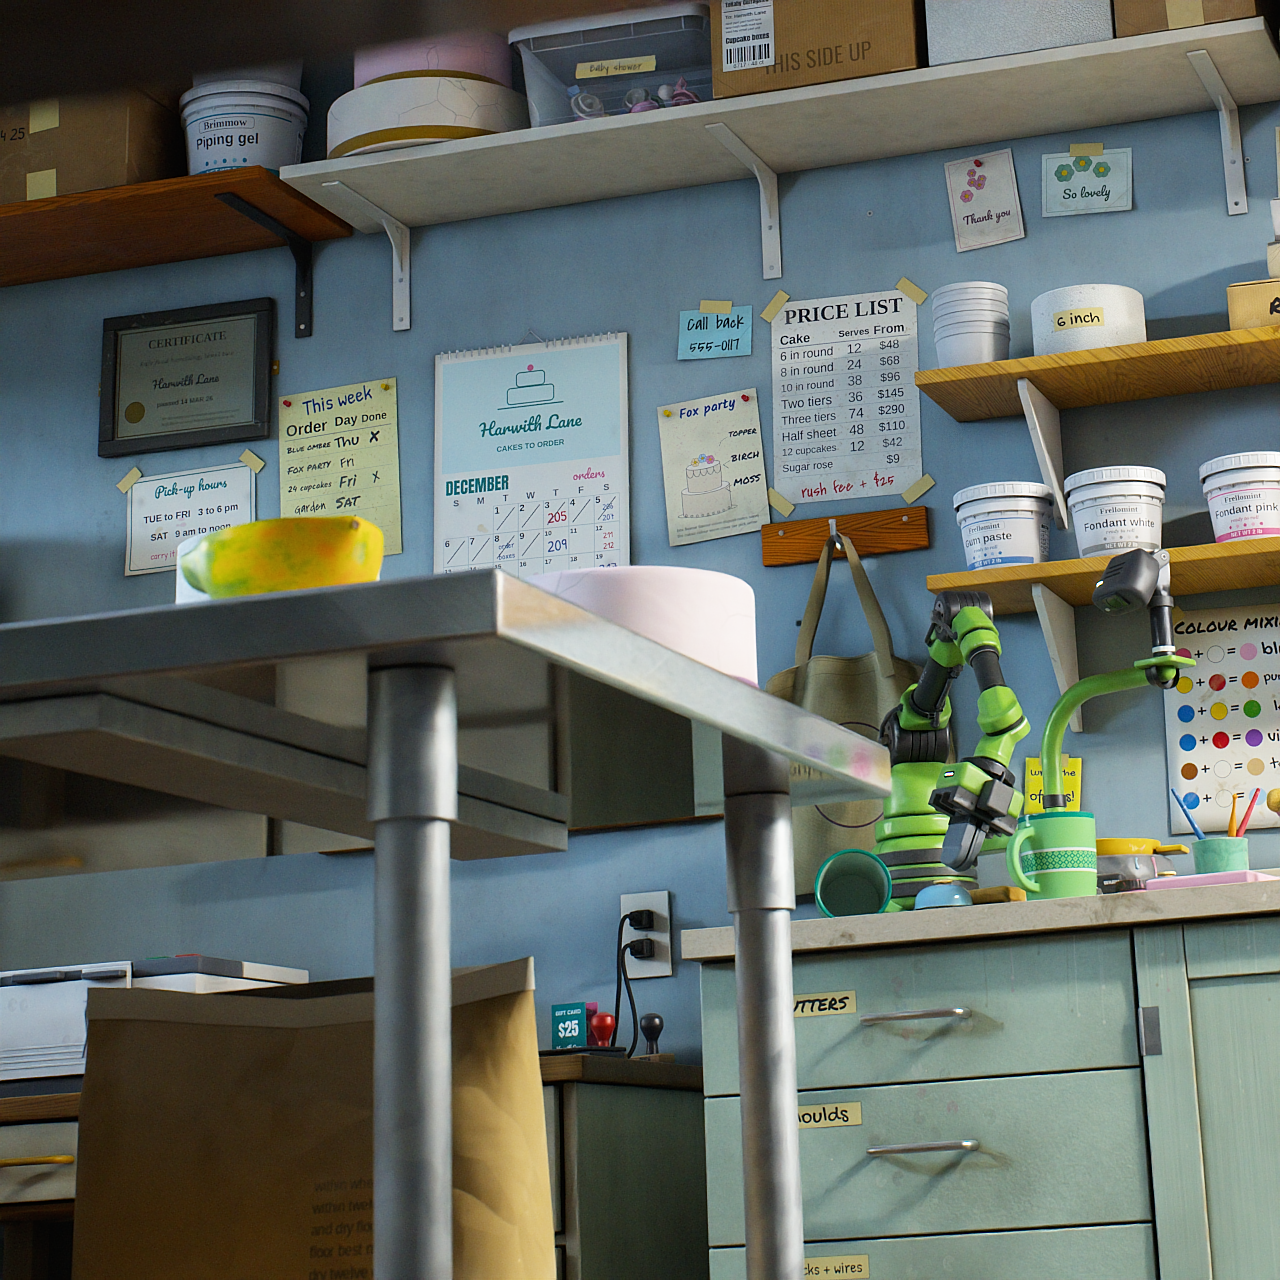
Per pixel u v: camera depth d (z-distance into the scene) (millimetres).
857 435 4287
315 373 4551
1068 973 3312
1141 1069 3264
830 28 4173
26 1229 4173
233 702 1785
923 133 4314
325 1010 2207
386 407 4499
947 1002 3338
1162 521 4132
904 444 4264
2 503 4628
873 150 4370
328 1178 2123
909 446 4262
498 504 4397
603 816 2341
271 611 1680
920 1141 3300
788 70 4171
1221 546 3875
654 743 2018
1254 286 3990
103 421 4604
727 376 4369
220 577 1777
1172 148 4292
